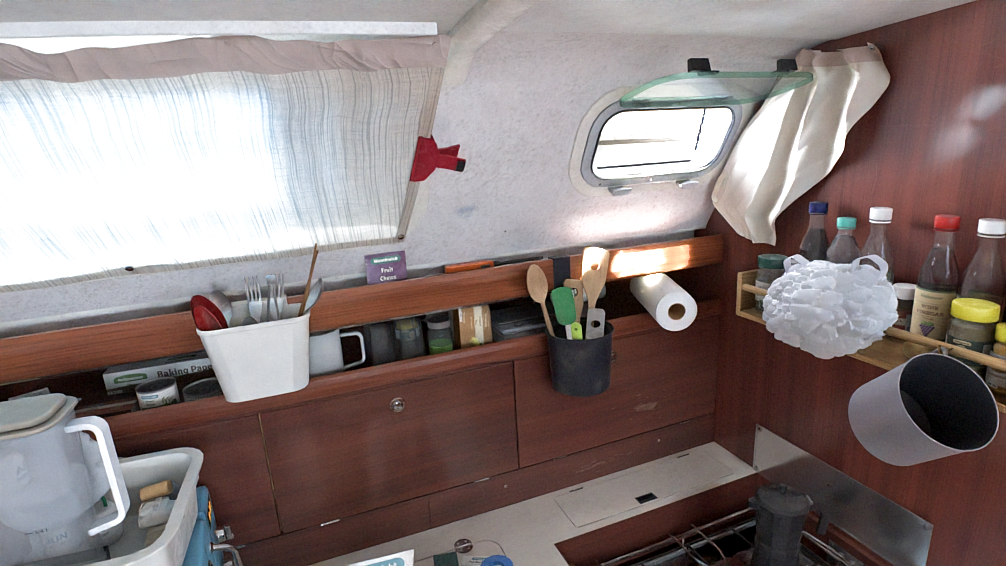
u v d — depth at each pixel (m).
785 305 1.023
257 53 0.706
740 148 1.267
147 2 0.567
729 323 1.450
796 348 1.256
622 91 1.076
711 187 1.381
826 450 1.214
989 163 0.847
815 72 1.086
